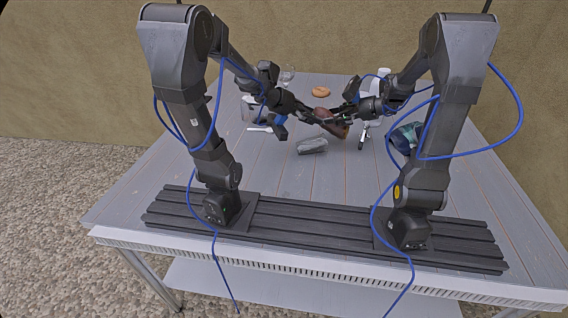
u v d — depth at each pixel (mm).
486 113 1535
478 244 541
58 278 1248
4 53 1663
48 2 1409
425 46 402
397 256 535
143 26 319
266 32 1383
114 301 1167
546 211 1135
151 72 340
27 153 2035
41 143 2141
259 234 564
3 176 1823
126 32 1476
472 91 358
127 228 623
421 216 484
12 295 1174
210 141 430
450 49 353
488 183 738
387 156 837
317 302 956
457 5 1193
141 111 1856
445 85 355
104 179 1797
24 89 1853
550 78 1164
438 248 535
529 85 1284
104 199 696
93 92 1795
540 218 640
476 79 352
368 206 674
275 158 831
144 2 1355
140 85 1708
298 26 1343
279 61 1482
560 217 1065
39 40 1574
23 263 1306
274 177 762
